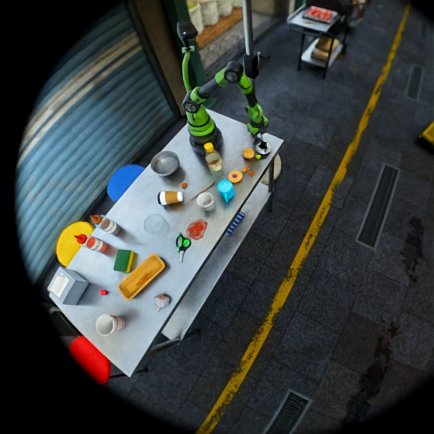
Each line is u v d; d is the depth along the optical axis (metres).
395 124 2.537
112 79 1.671
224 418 1.350
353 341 1.579
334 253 1.882
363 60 3.125
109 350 0.751
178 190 1.058
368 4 4.203
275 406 1.392
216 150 1.147
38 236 1.602
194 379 1.473
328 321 1.649
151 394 1.407
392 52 3.263
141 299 0.842
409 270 1.802
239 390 1.443
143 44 1.730
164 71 2.045
